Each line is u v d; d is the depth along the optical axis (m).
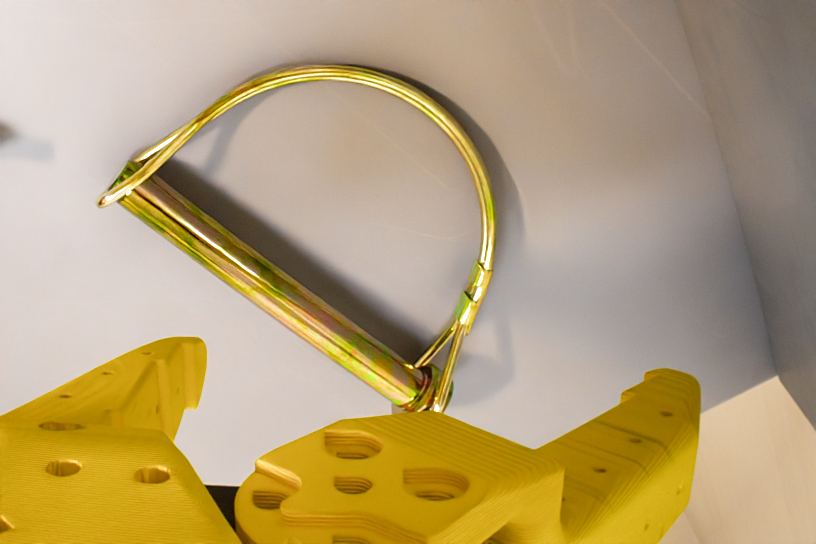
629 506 0.107
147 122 0.213
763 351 0.242
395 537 0.077
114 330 0.230
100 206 0.203
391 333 0.233
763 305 0.232
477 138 0.217
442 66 0.211
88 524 0.077
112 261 0.224
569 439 0.119
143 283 0.226
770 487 0.417
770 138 0.180
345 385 0.238
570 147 0.219
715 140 0.221
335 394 0.239
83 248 0.222
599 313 0.235
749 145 0.195
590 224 0.226
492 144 0.218
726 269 0.233
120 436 0.094
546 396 0.243
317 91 0.212
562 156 0.220
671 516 0.120
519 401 0.243
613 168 0.222
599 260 0.230
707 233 0.229
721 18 0.180
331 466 0.087
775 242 0.202
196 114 0.213
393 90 0.210
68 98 0.210
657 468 0.114
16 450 0.089
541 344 0.237
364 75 0.206
